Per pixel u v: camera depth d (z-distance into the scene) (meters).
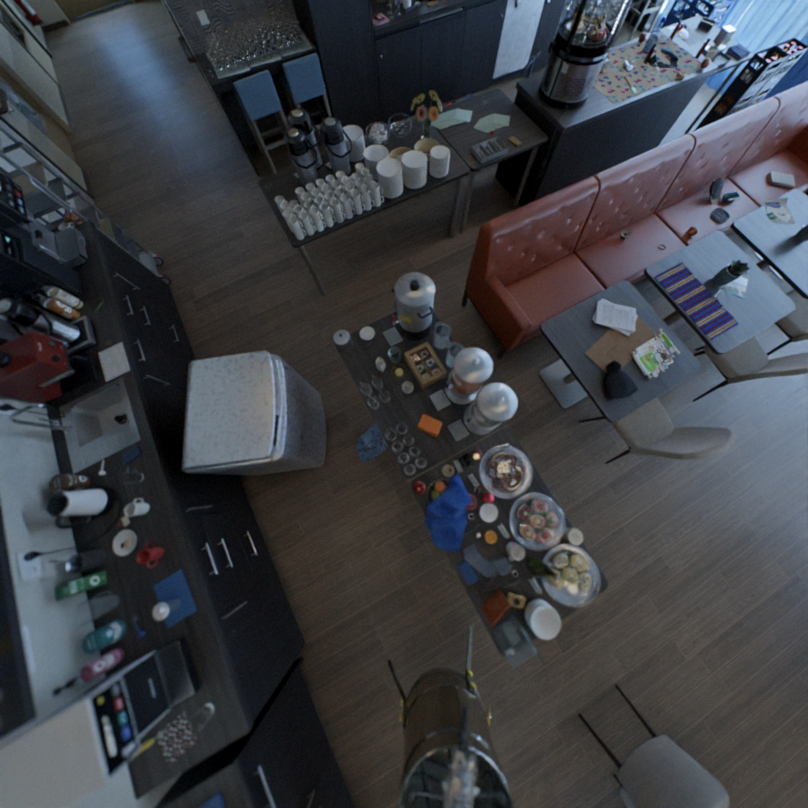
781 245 2.231
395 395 1.933
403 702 1.787
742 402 2.666
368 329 2.051
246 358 1.773
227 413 1.683
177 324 2.725
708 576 2.289
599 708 2.072
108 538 1.577
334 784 1.809
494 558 1.670
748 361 2.270
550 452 2.566
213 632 1.455
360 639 2.209
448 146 2.537
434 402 1.896
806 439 2.568
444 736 1.329
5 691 0.997
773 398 2.673
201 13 2.517
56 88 3.872
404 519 2.436
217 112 3.800
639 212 2.583
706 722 2.037
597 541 2.371
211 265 3.133
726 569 2.300
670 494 2.459
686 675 2.116
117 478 1.662
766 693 2.076
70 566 1.447
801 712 2.041
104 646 1.359
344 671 2.154
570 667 2.142
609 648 2.171
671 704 2.070
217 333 2.912
